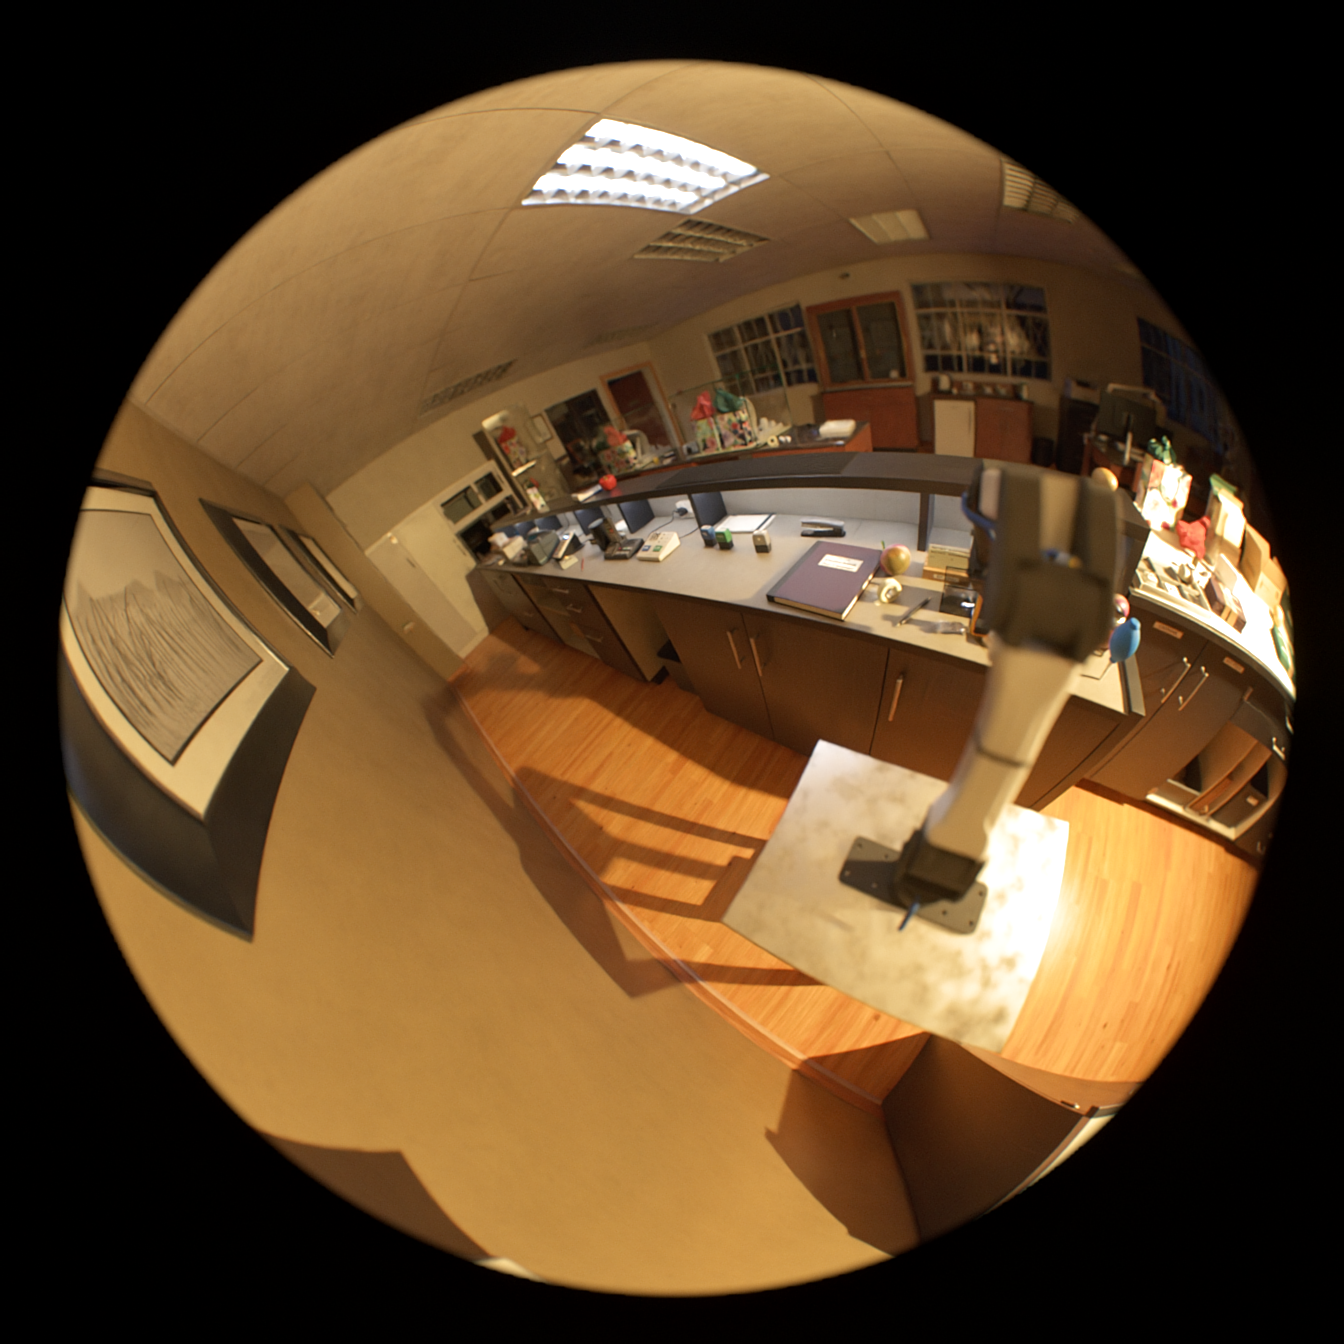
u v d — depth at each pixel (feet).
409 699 4.728
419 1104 0.382
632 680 7.123
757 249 4.869
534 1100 0.694
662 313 9.448
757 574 3.101
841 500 3.163
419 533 9.232
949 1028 0.640
